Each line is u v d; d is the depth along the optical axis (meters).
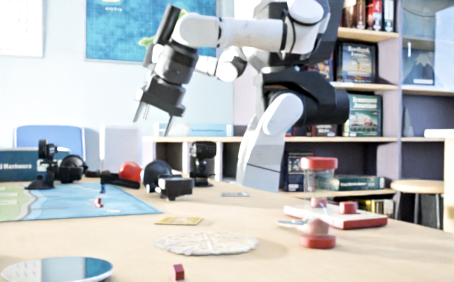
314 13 1.156
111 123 3.152
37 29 2.959
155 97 1.203
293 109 1.522
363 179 3.507
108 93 3.142
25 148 1.661
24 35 2.932
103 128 1.370
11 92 2.924
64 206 0.914
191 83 3.355
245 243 0.609
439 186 2.228
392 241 0.641
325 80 1.564
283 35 1.163
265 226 0.740
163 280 0.466
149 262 0.531
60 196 1.057
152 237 0.658
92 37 3.083
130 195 1.080
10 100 2.922
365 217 0.726
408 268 0.512
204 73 1.987
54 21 3.010
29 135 2.908
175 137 2.893
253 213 0.861
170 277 0.471
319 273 0.492
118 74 3.164
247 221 0.782
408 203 4.082
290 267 0.514
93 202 0.968
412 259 0.549
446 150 2.052
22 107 2.948
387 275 0.486
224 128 3.077
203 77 3.388
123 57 3.160
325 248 0.595
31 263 0.475
